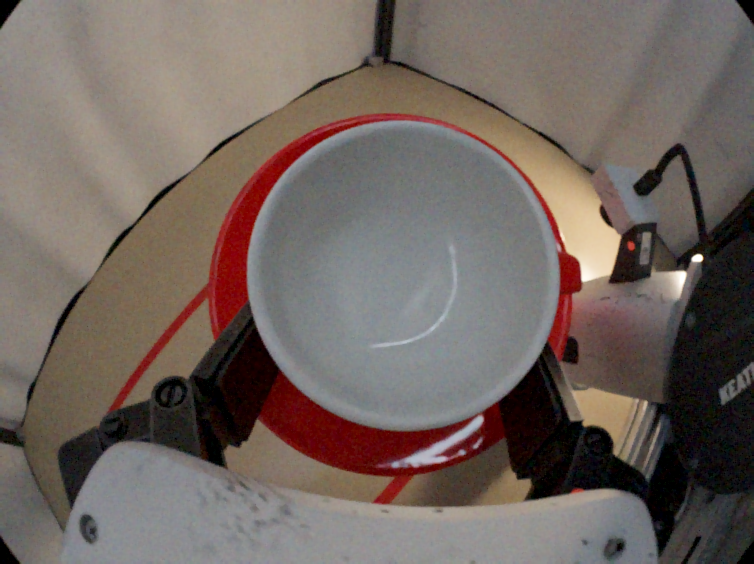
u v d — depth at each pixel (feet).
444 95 1.952
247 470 0.913
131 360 1.031
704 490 0.772
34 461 0.522
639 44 0.723
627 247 0.372
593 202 1.609
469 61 1.781
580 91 1.383
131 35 0.572
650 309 0.263
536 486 0.196
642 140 1.239
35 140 0.436
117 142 0.968
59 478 0.584
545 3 0.983
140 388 0.985
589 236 1.476
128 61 0.672
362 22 1.721
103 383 0.953
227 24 0.970
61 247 0.875
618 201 0.358
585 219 1.531
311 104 1.805
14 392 0.590
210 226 1.349
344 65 1.973
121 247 1.273
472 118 1.839
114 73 0.653
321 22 1.482
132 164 1.148
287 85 1.682
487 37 1.506
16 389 0.620
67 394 0.866
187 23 0.795
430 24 1.664
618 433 0.999
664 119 0.973
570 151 1.786
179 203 1.407
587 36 0.993
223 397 0.204
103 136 0.859
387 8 1.589
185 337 1.111
